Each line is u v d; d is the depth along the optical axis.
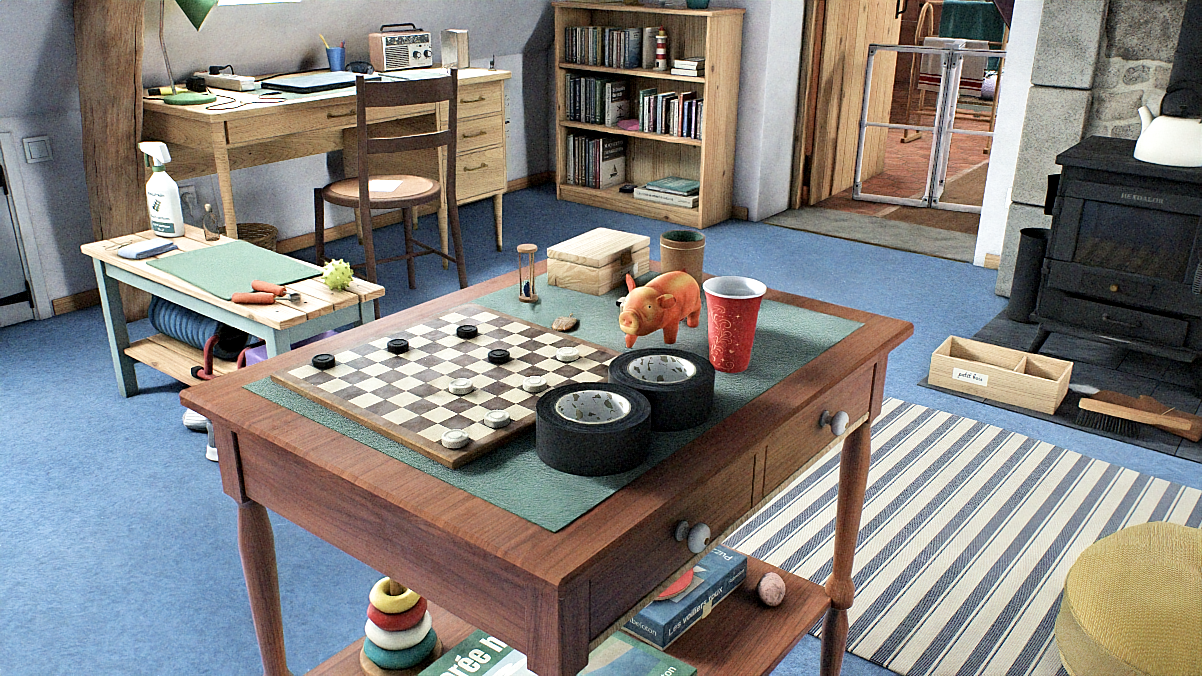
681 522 1.057
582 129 5.036
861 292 3.755
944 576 2.080
